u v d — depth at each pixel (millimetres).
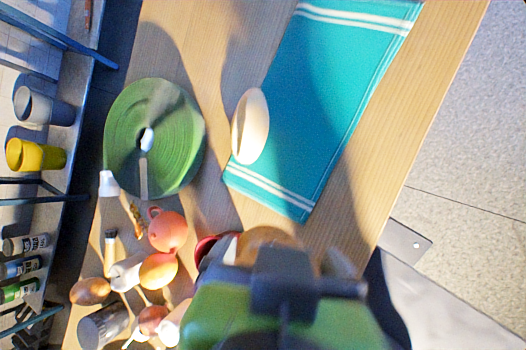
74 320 635
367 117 336
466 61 901
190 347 86
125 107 476
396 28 317
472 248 904
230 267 130
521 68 842
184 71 468
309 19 363
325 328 90
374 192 334
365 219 340
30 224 1941
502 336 338
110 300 575
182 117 416
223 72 432
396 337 391
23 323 1768
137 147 469
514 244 858
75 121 1626
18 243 1610
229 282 117
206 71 447
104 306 531
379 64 325
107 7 1724
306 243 376
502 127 864
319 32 358
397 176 322
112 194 514
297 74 373
